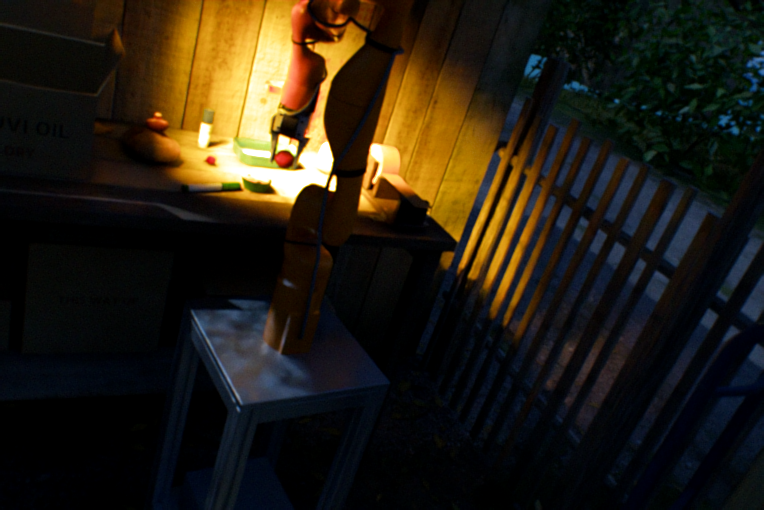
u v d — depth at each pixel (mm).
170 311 1802
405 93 1994
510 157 2209
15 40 1120
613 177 1805
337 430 2135
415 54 1941
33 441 1744
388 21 992
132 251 1468
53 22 1383
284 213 1472
